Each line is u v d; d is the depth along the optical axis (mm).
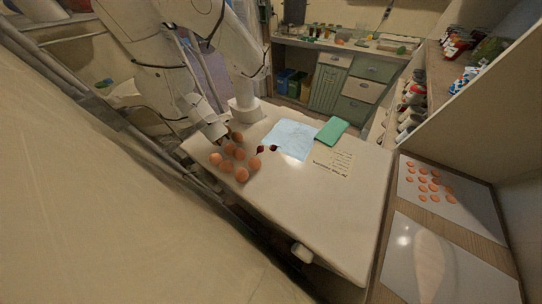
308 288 501
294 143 525
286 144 523
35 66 254
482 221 371
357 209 373
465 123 383
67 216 63
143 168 255
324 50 1454
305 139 537
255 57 334
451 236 352
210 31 241
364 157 480
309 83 2236
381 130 1236
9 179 57
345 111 1794
